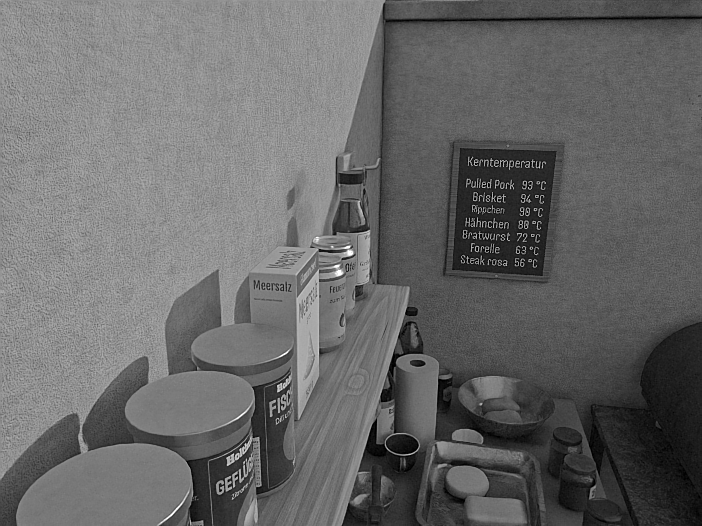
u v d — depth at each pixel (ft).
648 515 4.247
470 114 5.301
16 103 1.050
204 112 1.798
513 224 5.462
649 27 4.829
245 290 2.250
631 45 4.892
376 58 4.943
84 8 1.214
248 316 2.302
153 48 1.487
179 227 1.688
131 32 1.387
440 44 5.183
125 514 0.878
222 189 1.971
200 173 1.799
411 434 4.883
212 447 1.126
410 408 4.817
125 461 1.003
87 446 1.326
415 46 5.229
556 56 5.027
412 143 5.476
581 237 5.415
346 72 3.797
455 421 5.405
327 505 1.469
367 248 2.866
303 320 1.829
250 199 2.237
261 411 1.422
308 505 1.469
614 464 4.857
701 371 4.664
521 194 5.371
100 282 1.333
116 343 1.412
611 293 5.506
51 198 1.155
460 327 5.899
